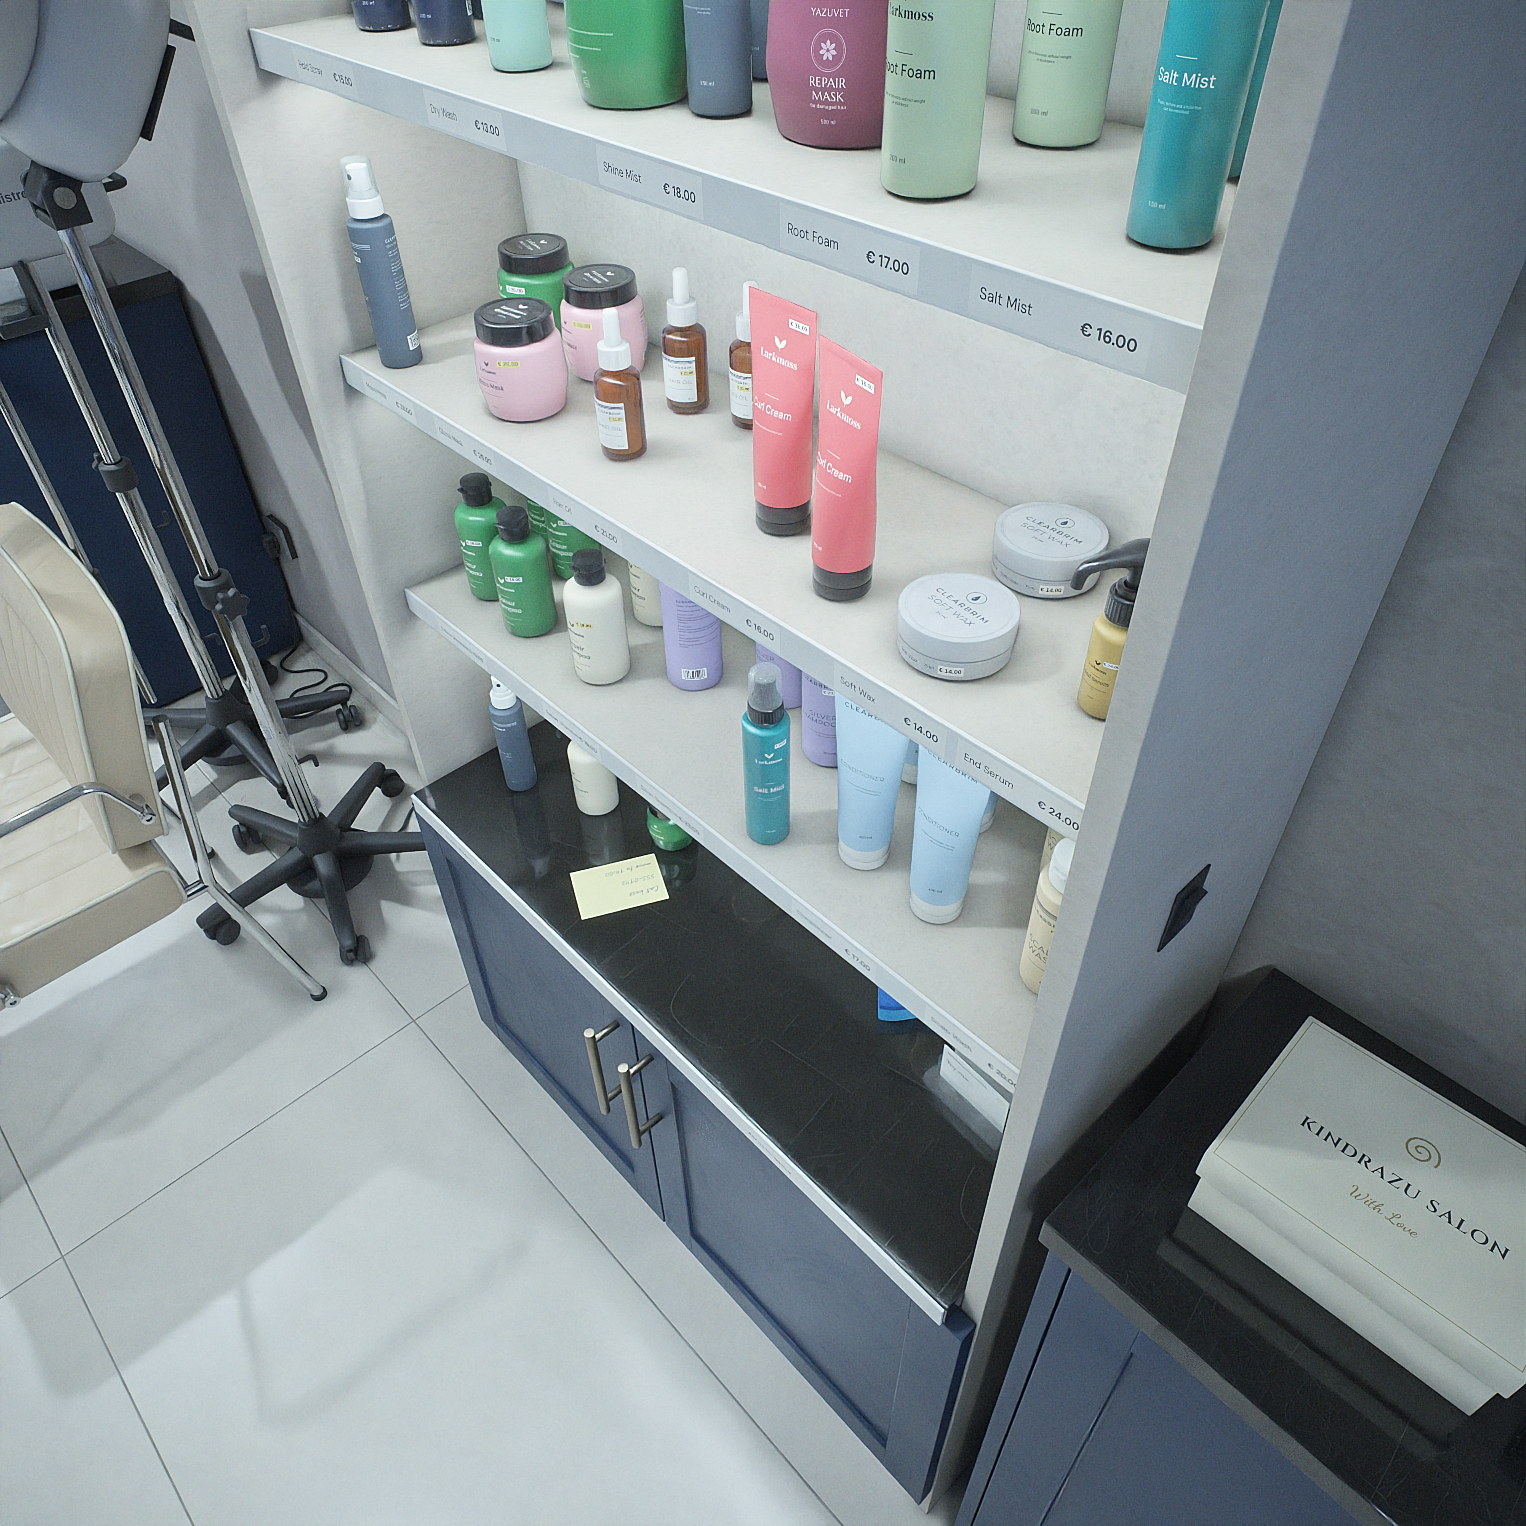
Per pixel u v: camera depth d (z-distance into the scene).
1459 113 0.441
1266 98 0.376
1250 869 0.866
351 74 0.868
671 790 1.083
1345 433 0.532
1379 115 0.396
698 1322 1.625
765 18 0.761
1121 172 0.627
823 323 0.964
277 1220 1.749
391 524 1.285
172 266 2.227
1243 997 1.021
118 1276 1.692
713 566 0.857
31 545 1.609
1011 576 0.815
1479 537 0.686
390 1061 1.949
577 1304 1.647
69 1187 1.796
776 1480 1.479
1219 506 0.470
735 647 1.243
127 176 2.169
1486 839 0.776
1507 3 0.422
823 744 1.079
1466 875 0.800
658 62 0.724
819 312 0.962
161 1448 1.524
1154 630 0.514
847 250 0.589
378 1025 2.002
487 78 0.817
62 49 1.264
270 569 2.660
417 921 2.171
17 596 1.556
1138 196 0.532
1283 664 0.651
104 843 1.701
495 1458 1.505
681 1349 1.599
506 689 1.404
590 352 1.059
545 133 0.728
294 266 1.076
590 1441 1.517
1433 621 0.731
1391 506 0.644
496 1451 1.511
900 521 0.897
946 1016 0.890
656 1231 1.722
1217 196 0.523
